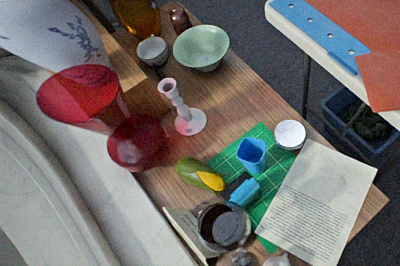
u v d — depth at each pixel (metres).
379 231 1.229
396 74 0.626
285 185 0.699
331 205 0.680
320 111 1.473
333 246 0.644
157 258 0.615
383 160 1.362
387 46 0.661
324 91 1.523
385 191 1.300
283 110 0.790
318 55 0.677
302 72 1.573
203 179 0.651
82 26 0.534
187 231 0.577
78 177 0.690
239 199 0.579
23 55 0.527
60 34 0.509
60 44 0.515
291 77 1.560
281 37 1.677
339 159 0.730
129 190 0.677
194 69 0.848
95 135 0.738
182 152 0.739
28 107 0.770
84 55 0.547
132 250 0.622
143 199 0.668
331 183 0.703
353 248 1.201
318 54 0.674
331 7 0.713
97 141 0.730
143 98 0.689
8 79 0.802
